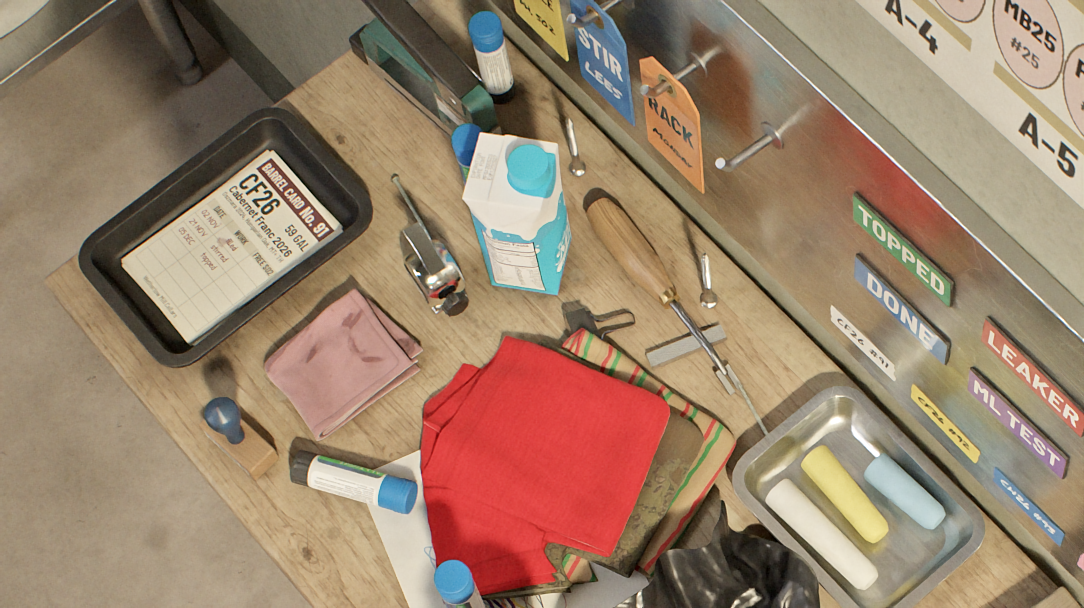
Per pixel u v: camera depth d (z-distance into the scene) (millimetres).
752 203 1400
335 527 1463
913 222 1201
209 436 1470
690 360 1508
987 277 1170
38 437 2492
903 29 1073
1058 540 1368
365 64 1597
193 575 2430
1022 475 1342
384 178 1561
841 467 1453
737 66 1252
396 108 1583
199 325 1505
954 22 1023
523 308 1522
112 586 2425
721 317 1520
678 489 1460
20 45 2396
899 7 1059
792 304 1536
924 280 1242
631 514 1445
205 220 1535
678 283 1529
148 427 2496
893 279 1288
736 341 1513
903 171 1163
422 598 1444
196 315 1508
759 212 1401
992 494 1413
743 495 1446
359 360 1493
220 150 1540
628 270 1513
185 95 2660
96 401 2508
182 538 2446
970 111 1084
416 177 1561
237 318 1489
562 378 1471
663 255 1537
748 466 1454
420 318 1520
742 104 1289
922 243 1212
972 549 1432
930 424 1417
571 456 1453
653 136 1384
